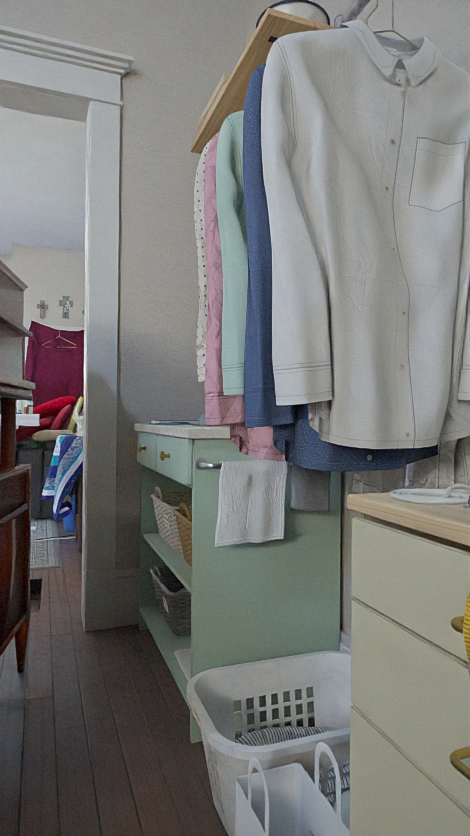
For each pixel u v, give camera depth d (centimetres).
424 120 93.5
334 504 161.4
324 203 85.3
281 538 145.7
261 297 90.1
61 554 345.0
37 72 215.9
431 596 60.1
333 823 92.6
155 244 234.6
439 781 58.6
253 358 91.0
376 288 89.5
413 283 94.2
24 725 154.0
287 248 83.8
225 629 149.4
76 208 519.2
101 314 224.7
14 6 215.1
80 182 461.5
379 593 69.3
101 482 224.6
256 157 89.4
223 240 106.5
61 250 643.3
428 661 60.5
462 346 96.6
